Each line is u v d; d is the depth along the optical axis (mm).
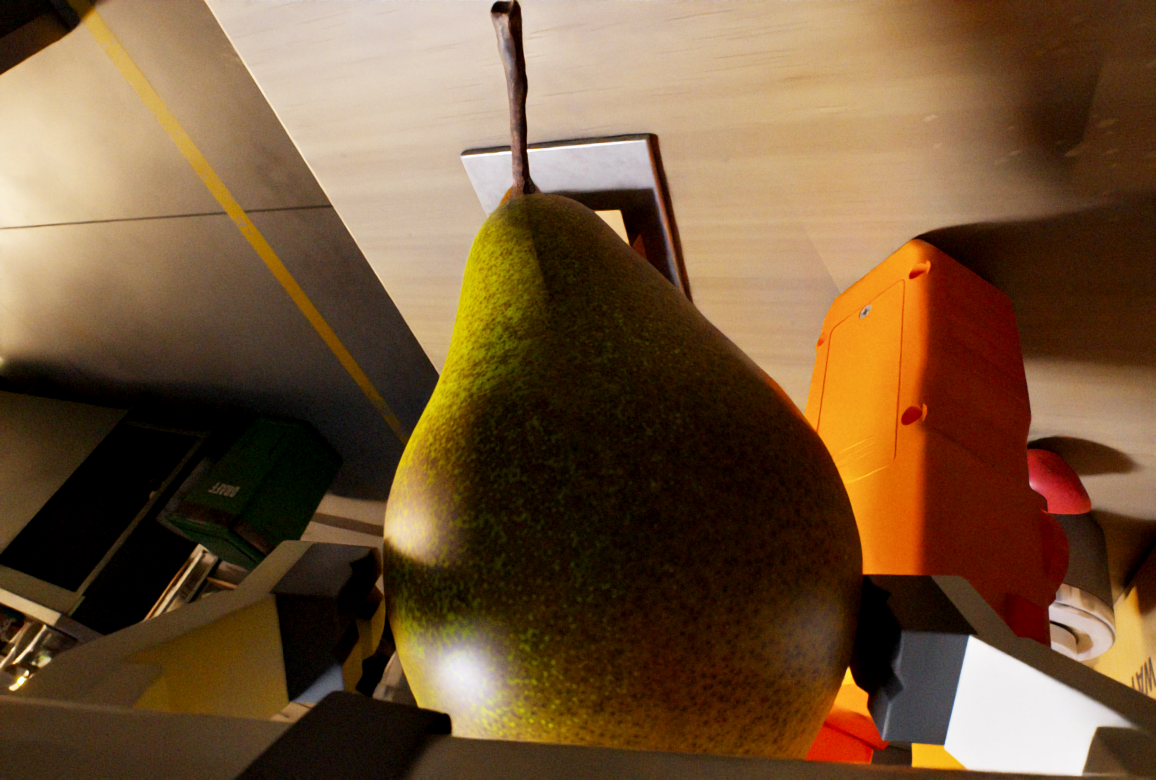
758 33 170
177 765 51
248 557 2227
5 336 2822
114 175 1653
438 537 83
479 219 254
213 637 83
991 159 174
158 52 1290
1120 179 167
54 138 1618
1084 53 149
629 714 75
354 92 227
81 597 2074
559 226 106
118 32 1284
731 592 76
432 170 243
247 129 1373
